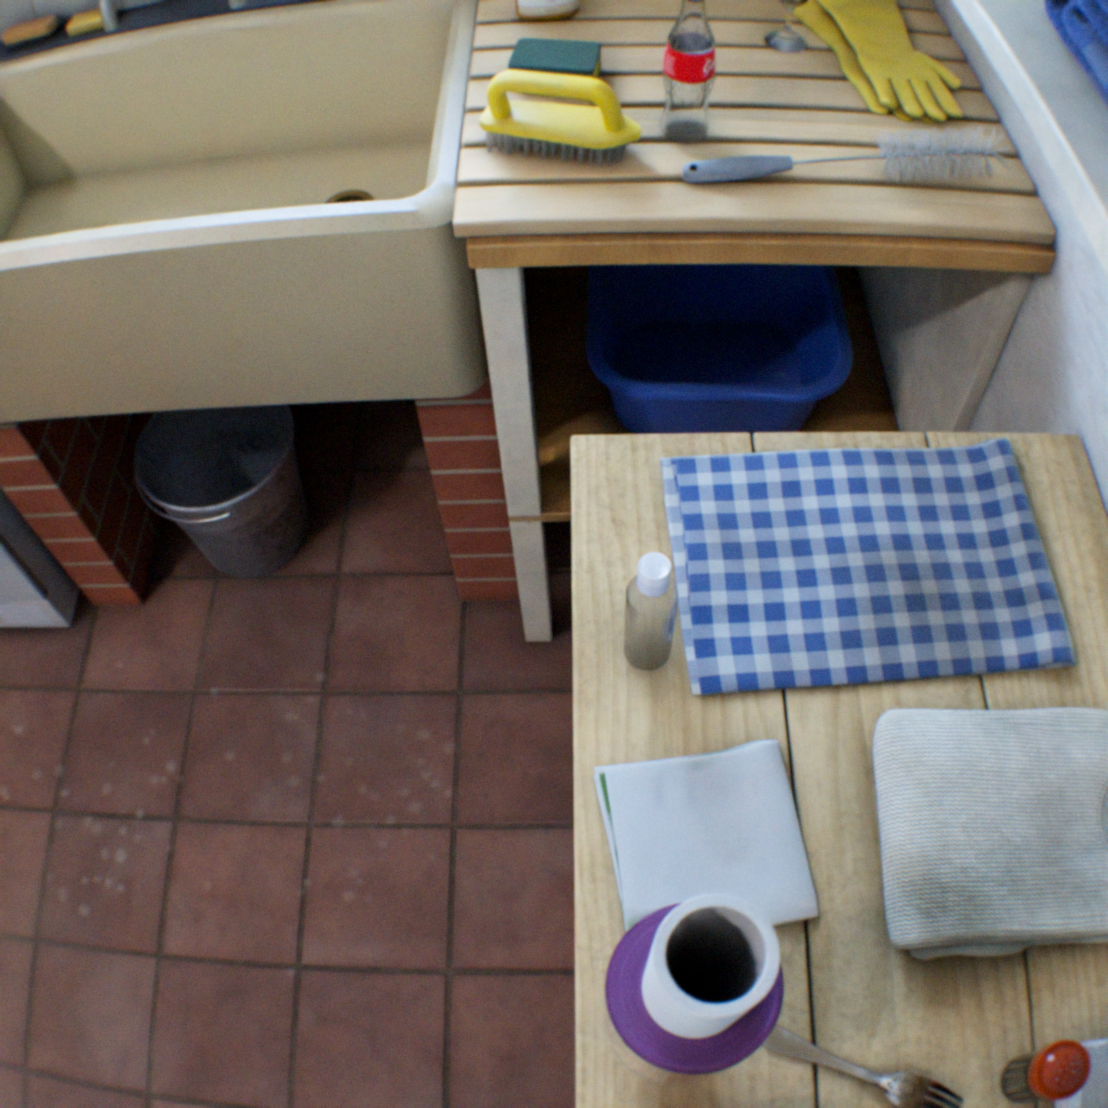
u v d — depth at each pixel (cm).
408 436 195.1
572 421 146.9
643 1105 62.6
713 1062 41.7
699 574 83.2
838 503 86.7
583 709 78.1
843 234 94.2
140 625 175.0
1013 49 47.2
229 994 141.1
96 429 158.1
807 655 79.2
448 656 170.2
